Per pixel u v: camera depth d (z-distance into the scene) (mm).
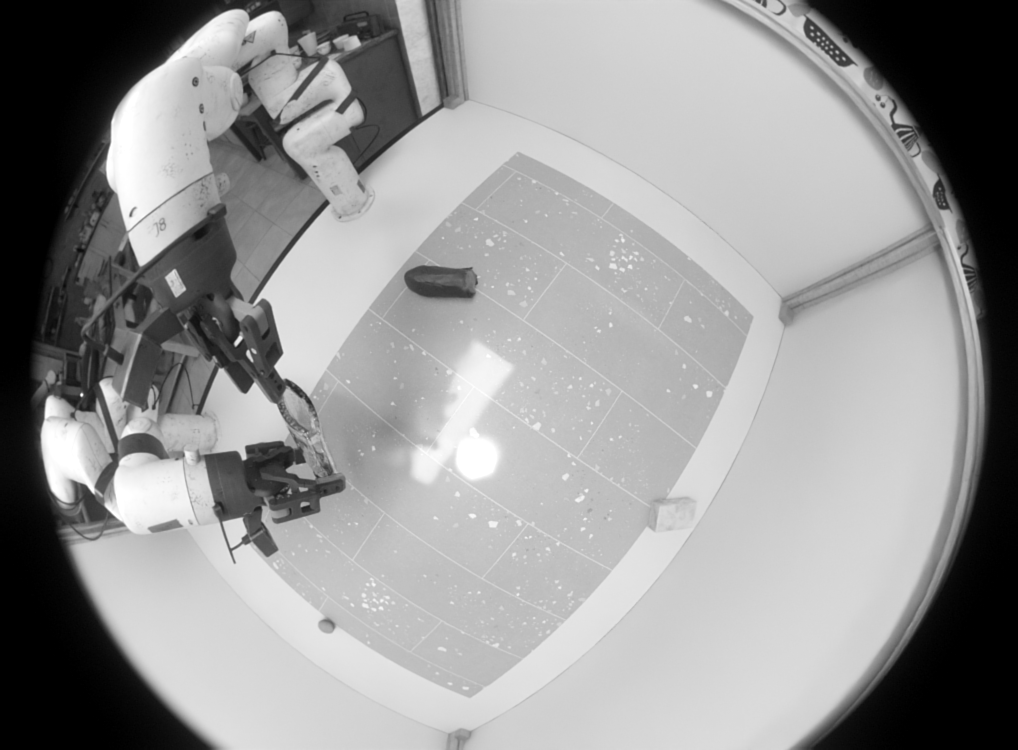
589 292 644
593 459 605
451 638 546
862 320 341
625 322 638
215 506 186
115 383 71
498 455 602
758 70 201
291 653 483
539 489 596
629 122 543
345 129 412
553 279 645
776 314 659
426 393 612
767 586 298
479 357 623
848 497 244
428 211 662
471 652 541
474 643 546
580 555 580
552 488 596
